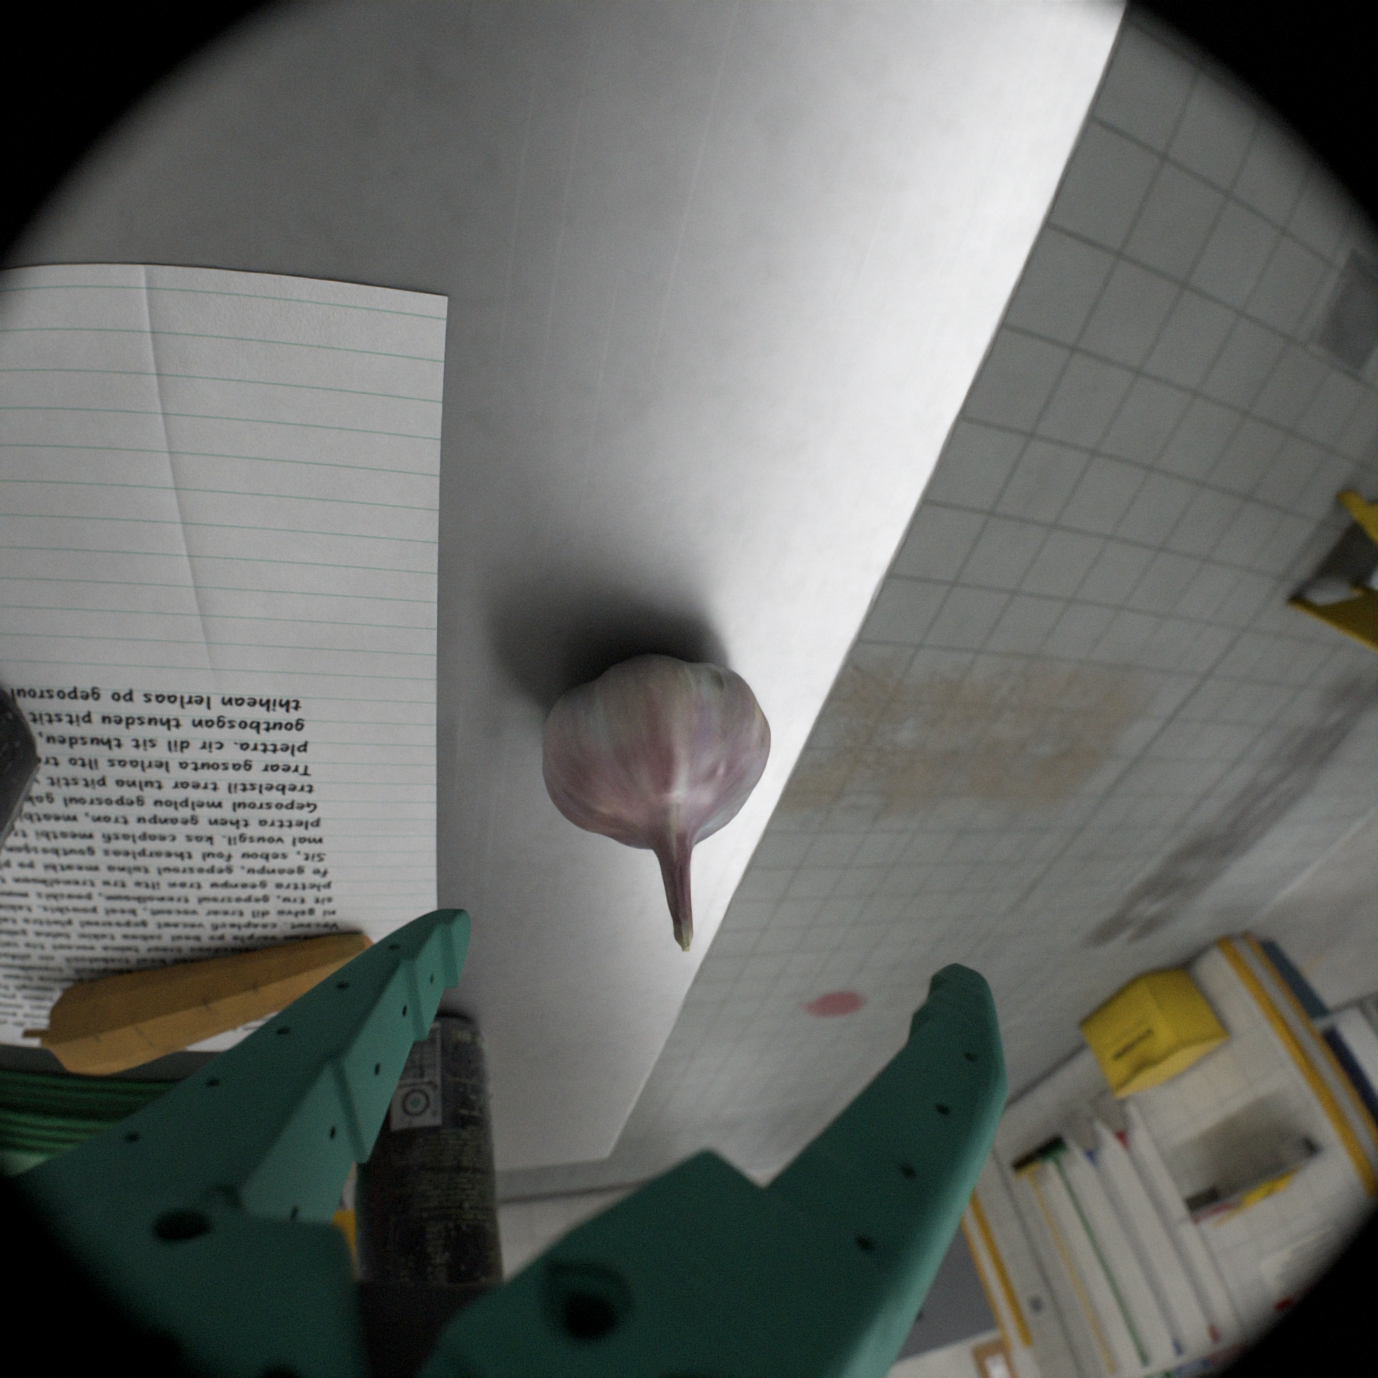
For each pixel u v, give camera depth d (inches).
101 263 4.13
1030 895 93.10
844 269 5.28
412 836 8.52
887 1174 2.55
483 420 5.52
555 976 11.50
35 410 4.58
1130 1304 131.05
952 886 86.62
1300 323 44.13
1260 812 93.18
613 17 3.93
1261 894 115.28
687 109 4.37
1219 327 43.53
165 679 6.37
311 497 5.58
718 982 91.03
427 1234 9.06
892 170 4.85
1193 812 88.12
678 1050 103.44
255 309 4.59
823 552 7.02
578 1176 138.88
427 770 7.85
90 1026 8.40
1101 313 41.68
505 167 4.40
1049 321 41.52
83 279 4.13
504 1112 15.13
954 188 5.00
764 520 6.64
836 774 67.06
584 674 7.44
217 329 4.61
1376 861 121.68
